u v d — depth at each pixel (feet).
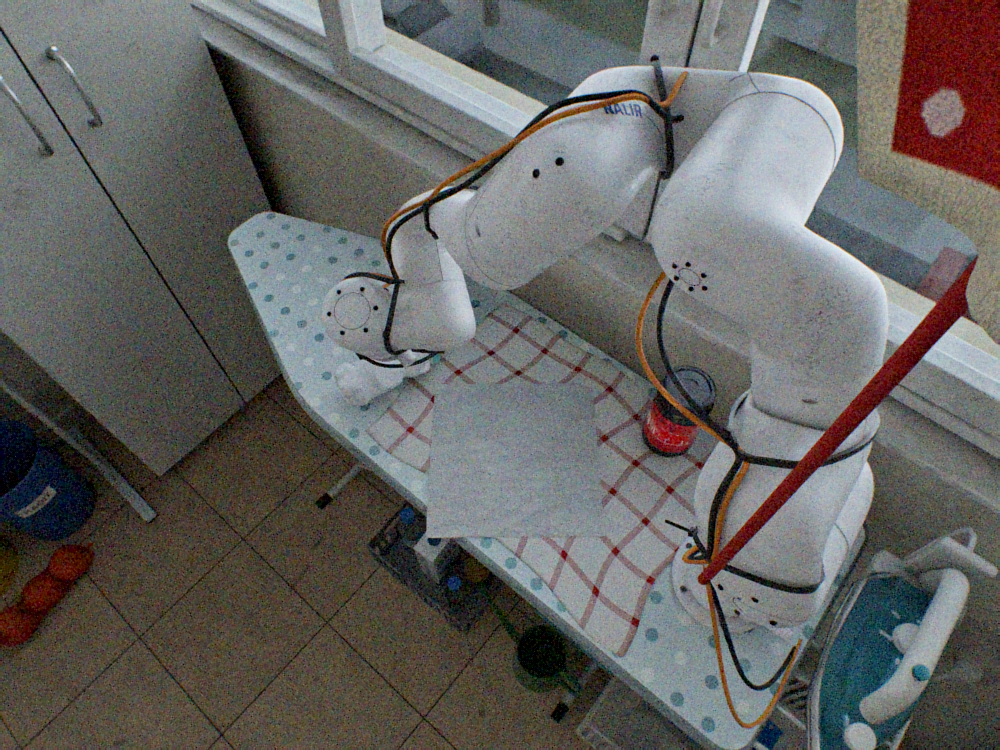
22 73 3.326
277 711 5.031
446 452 2.971
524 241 1.576
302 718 5.003
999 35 0.335
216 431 6.327
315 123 4.129
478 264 1.744
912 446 2.467
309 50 3.704
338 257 3.613
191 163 4.390
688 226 1.193
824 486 1.431
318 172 4.569
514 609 5.406
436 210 1.893
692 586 2.570
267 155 4.951
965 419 2.374
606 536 2.761
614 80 1.520
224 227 4.904
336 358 3.261
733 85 1.438
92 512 5.903
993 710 3.495
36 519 5.368
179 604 5.470
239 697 5.087
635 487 2.874
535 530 2.777
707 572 1.106
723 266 1.185
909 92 0.387
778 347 1.337
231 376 5.877
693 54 2.132
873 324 1.285
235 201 4.850
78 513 5.721
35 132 3.398
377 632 5.329
